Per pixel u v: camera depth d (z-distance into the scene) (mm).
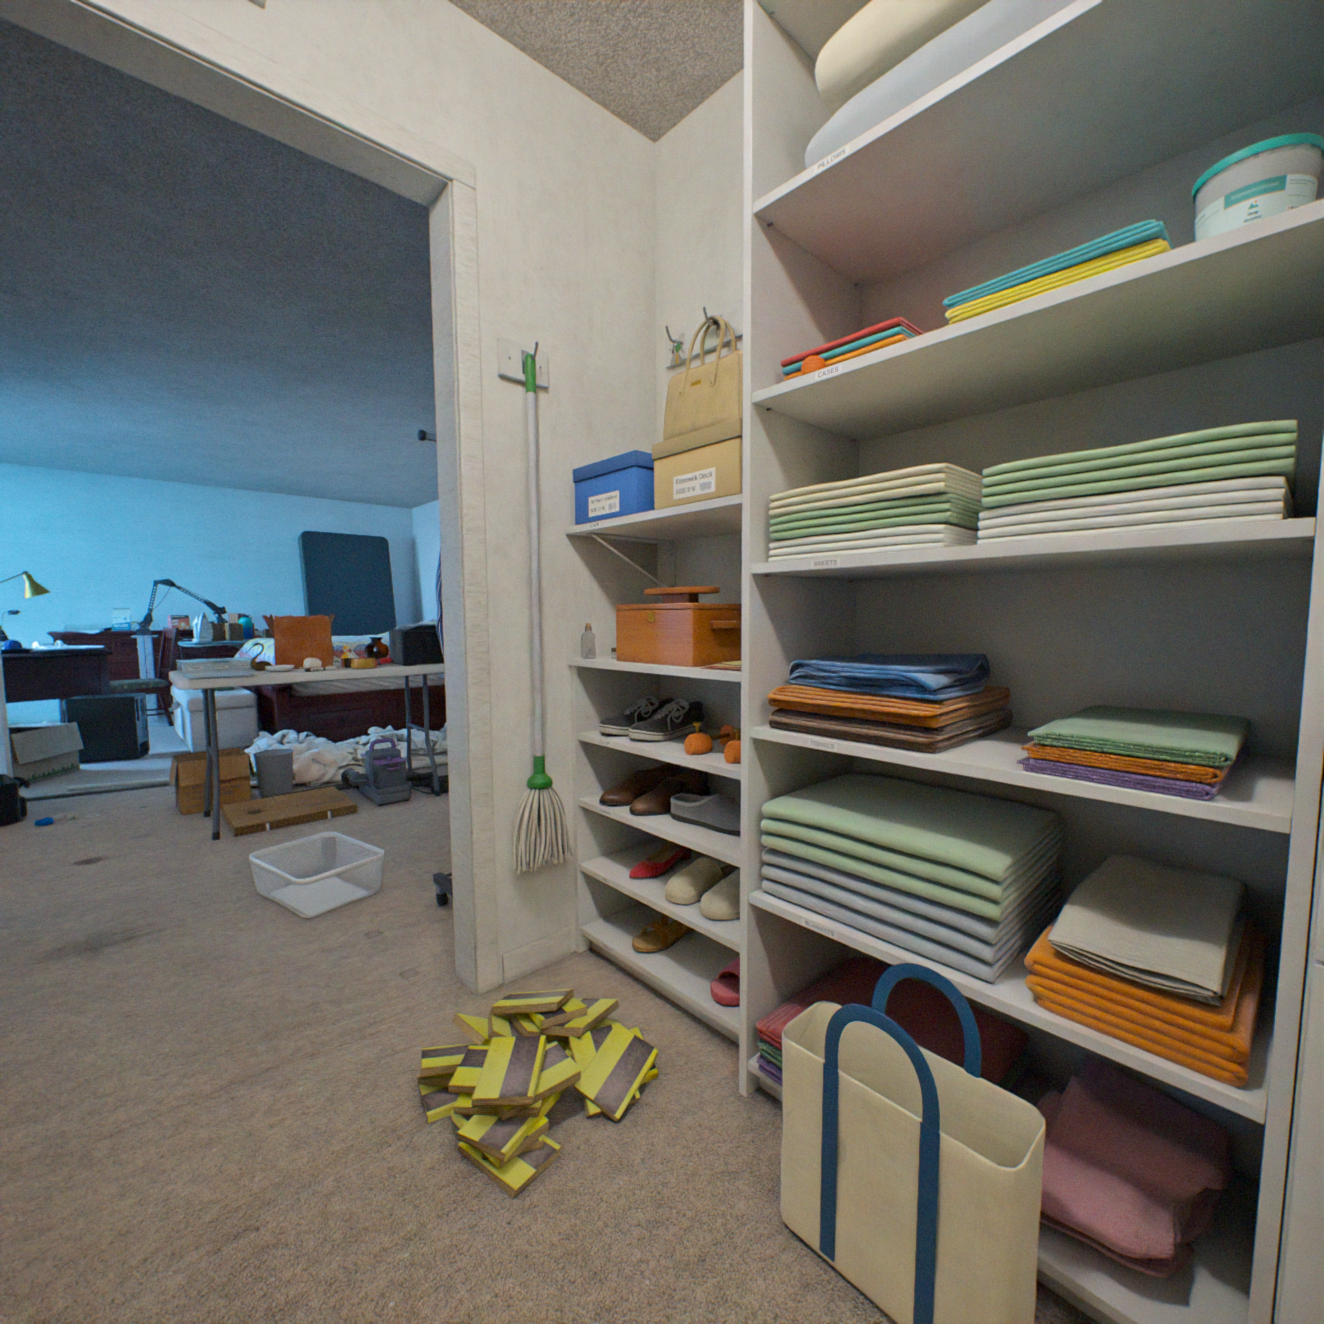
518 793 1686
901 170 1025
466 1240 986
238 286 2671
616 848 1908
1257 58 816
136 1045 1439
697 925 1457
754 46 1113
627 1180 1092
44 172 1974
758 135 1134
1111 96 877
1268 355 930
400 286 2682
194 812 3154
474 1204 1047
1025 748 862
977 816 1105
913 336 1041
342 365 3522
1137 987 793
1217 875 955
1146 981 780
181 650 6265
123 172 1979
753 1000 1277
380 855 2207
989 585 1242
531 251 1618
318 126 1290
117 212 2175
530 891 1730
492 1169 1095
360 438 4965
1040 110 902
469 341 1505
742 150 1637
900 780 1345
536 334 1642
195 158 1922
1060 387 1088
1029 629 1193
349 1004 1592
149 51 1114
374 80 1339
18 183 2023
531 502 1605
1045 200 1100
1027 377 1042
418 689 4935
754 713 1224
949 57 892
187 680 2614
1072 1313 877
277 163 1947
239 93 1206
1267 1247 695
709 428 1308
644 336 1892
